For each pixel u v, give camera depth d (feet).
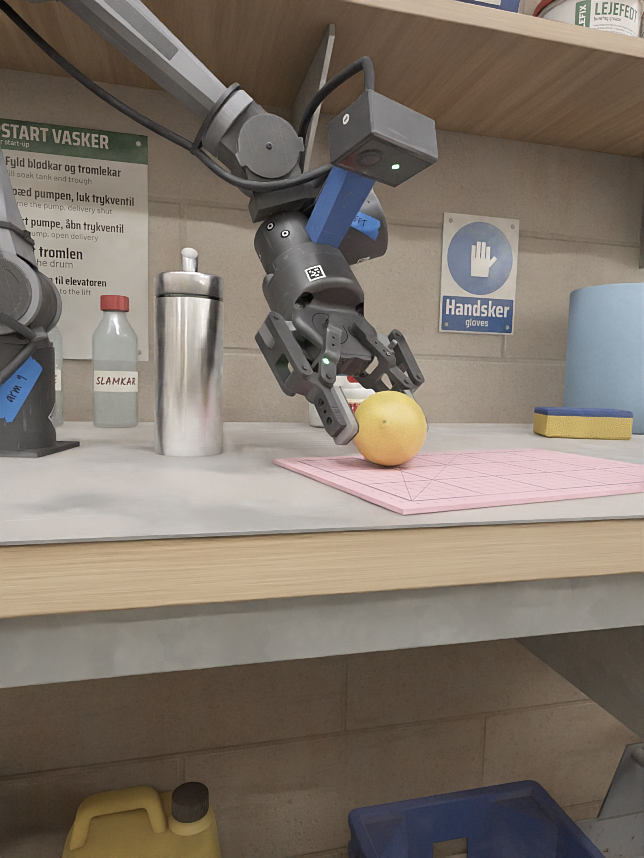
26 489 1.077
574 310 2.760
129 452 1.606
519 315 3.094
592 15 2.373
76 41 2.185
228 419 2.769
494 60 2.244
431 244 2.935
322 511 0.961
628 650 1.500
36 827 2.732
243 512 0.940
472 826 2.773
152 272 2.622
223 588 0.830
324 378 1.338
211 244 2.673
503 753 3.338
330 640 0.921
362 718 3.095
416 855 2.700
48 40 2.183
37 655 0.814
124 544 0.790
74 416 2.599
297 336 1.463
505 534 0.935
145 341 2.630
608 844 3.069
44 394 1.542
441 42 2.133
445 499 1.027
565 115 2.691
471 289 2.998
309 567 0.859
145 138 2.549
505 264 3.031
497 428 2.725
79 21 2.059
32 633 0.809
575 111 2.649
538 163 3.036
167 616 0.853
